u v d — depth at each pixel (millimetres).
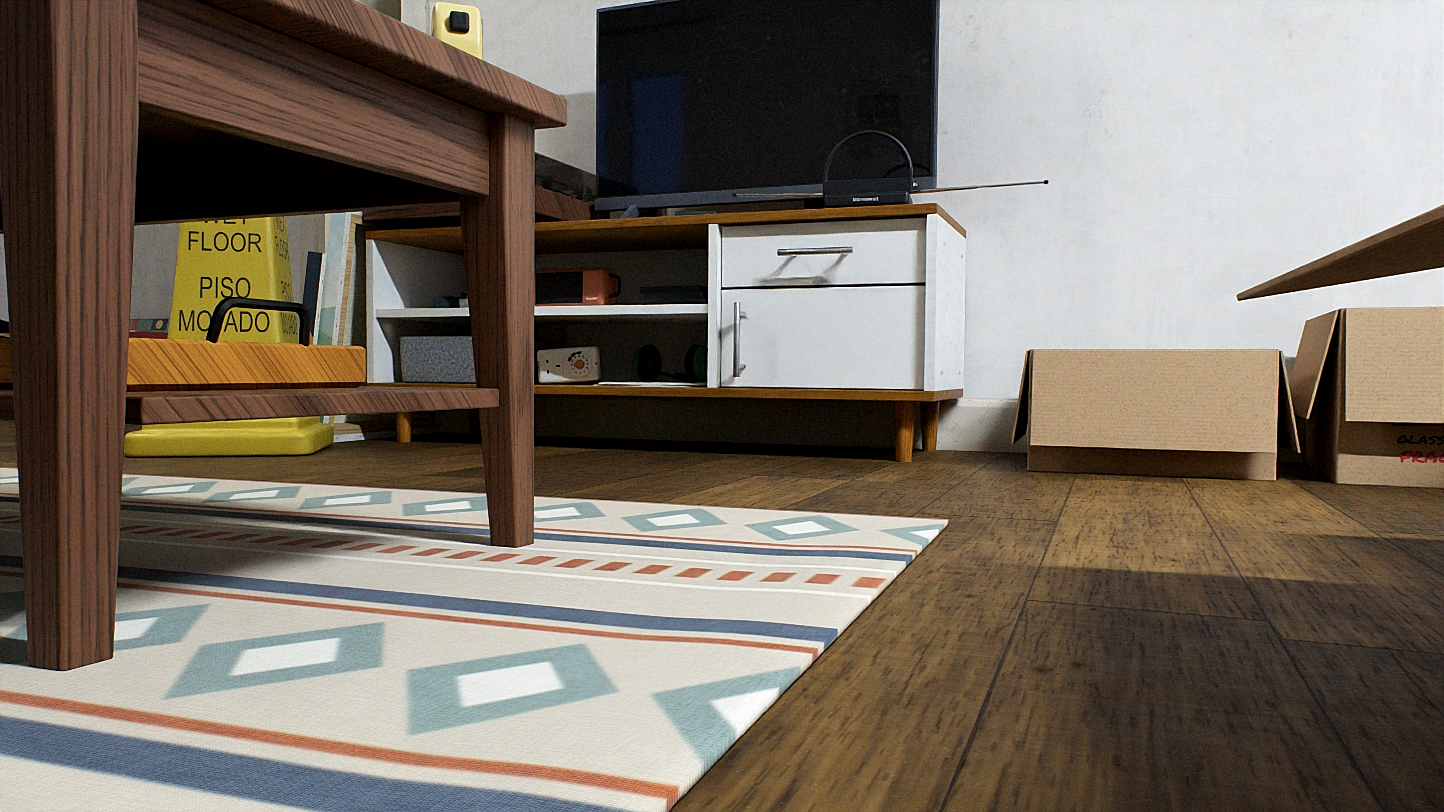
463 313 2144
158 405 590
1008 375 2118
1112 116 2034
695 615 664
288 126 687
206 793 386
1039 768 426
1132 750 447
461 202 904
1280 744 457
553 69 2472
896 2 1984
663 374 2272
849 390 1848
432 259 2403
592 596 722
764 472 1646
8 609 674
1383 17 1870
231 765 413
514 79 860
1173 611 709
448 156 840
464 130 858
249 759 419
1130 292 2032
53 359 535
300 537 963
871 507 1234
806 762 430
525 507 925
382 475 1555
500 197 888
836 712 493
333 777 401
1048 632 648
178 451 1825
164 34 601
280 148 1002
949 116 2145
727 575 798
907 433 1849
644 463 1787
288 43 685
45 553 541
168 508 1152
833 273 1872
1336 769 429
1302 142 1920
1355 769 430
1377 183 1880
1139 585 795
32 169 537
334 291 2170
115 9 557
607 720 459
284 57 682
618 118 2223
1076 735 465
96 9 548
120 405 564
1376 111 1878
